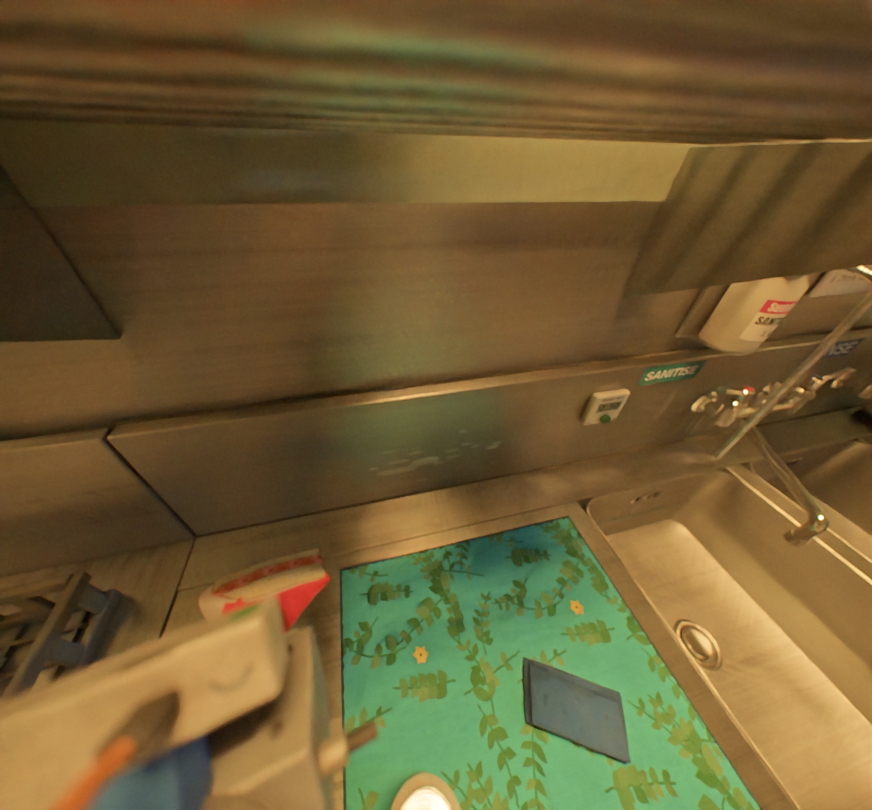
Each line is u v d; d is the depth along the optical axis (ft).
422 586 1.710
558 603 1.655
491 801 1.139
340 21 0.223
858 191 0.857
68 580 1.436
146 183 0.951
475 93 0.400
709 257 1.229
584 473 2.346
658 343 1.962
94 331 1.083
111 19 0.204
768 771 1.211
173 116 0.688
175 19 0.208
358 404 1.560
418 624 1.570
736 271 1.149
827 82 0.330
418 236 1.230
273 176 1.011
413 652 1.480
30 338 0.867
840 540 1.954
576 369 1.848
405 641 1.513
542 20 0.245
